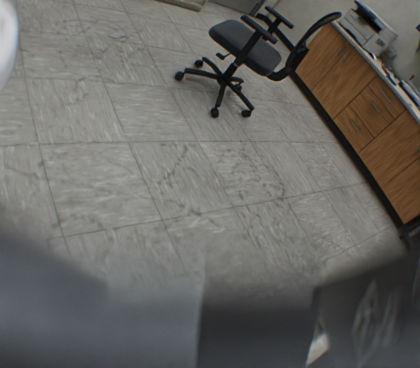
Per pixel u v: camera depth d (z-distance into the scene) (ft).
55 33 6.267
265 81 10.052
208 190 5.968
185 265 4.815
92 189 4.716
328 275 0.421
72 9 7.096
